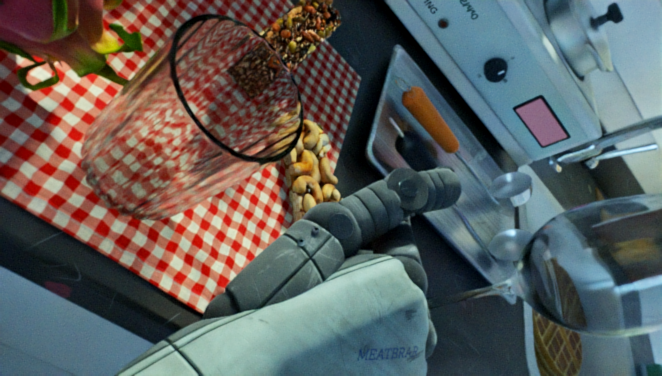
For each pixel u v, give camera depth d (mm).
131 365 153
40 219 216
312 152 355
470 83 582
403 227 232
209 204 284
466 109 632
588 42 557
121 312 242
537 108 583
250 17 368
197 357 150
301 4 360
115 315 247
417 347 190
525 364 515
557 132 603
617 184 1032
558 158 824
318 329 165
